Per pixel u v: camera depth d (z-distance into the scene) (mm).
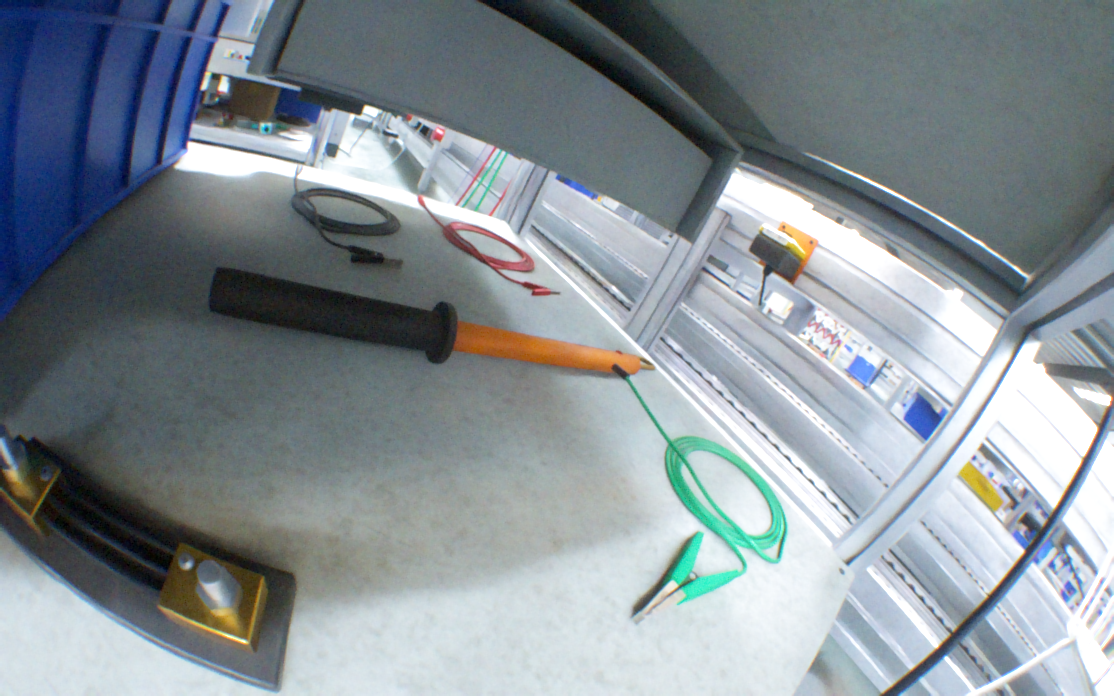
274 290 179
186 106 279
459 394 253
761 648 155
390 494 161
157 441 103
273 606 81
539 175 734
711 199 363
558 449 251
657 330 820
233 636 57
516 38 211
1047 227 105
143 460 92
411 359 259
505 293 447
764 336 659
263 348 189
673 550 209
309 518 127
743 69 248
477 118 233
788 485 579
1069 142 52
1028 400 283
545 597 150
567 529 193
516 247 627
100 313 117
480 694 97
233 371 162
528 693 104
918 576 674
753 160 388
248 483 122
